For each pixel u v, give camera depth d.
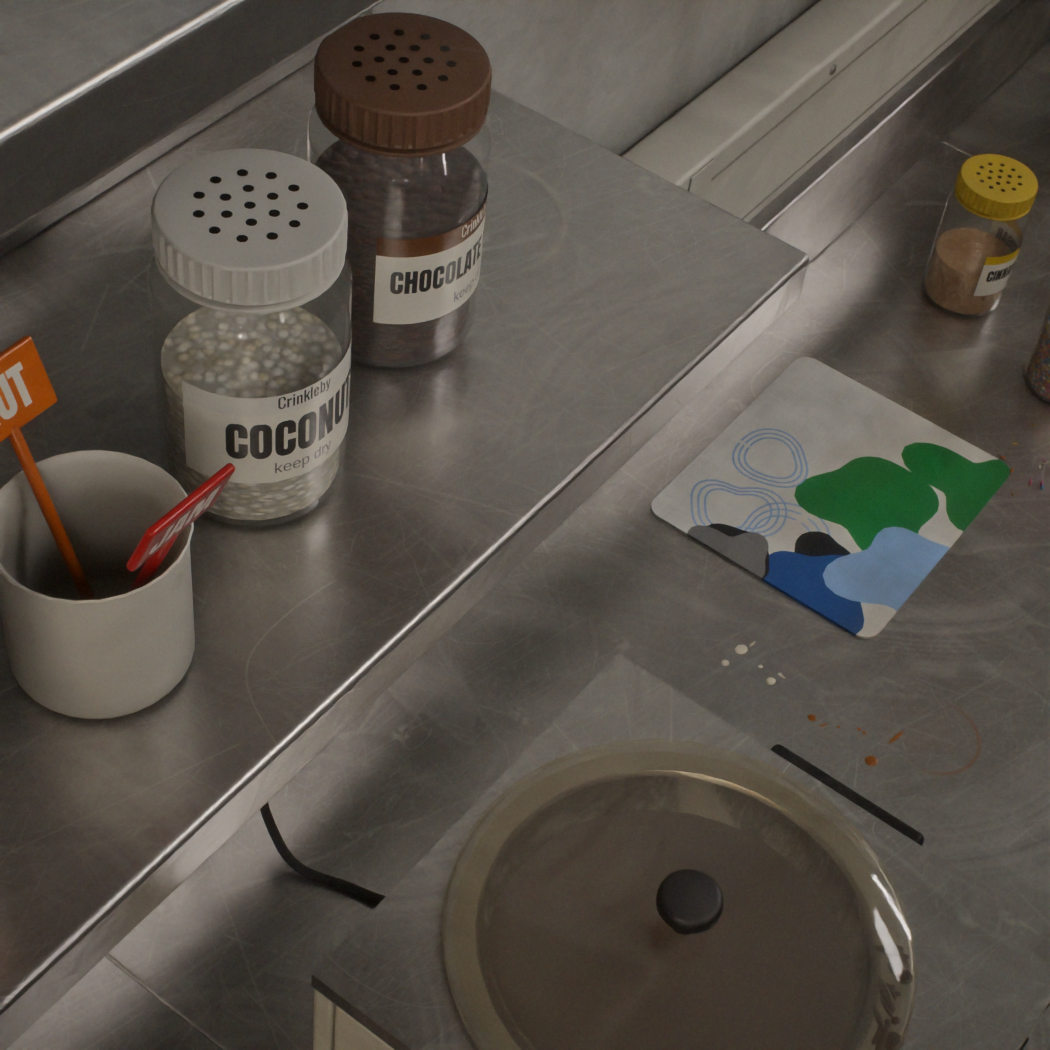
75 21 0.388
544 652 1.289
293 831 1.177
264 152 0.626
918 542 1.384
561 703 1.261
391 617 0.652
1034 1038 1.128
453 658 1.278
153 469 0.605
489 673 1.273
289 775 0.629
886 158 1.615
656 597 1.330
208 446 0.642
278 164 0.623
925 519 1.400
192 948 1.118
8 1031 0.555
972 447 1.456
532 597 1.320
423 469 0.700
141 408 0.708
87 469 0.609
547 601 1.319
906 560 1.371
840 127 1.391
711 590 1.339
